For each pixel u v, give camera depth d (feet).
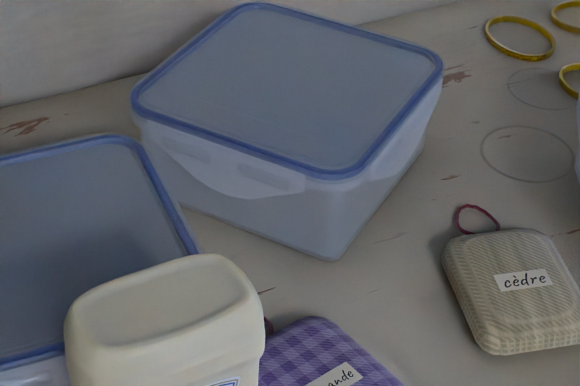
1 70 2.305
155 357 1.160
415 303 1.900
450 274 1.909
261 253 1.991
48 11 2.274
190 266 1.259
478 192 2.156
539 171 2.219
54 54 2.345
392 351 1.808
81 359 1.161
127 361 1.148
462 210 2.109
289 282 1.933
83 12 2.317
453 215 2.096
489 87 2.466
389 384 1.659
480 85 2.471
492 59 2.565
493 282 1.843
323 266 1.969
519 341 1.766
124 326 1.178
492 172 2.210
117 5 2.346
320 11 2.620
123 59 2.438
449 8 2.758
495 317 1.785
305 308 1.882
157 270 1.249
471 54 2.579
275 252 1.995
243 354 1.232
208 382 1.232
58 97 2.377
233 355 1.219
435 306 1.896
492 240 1.930
